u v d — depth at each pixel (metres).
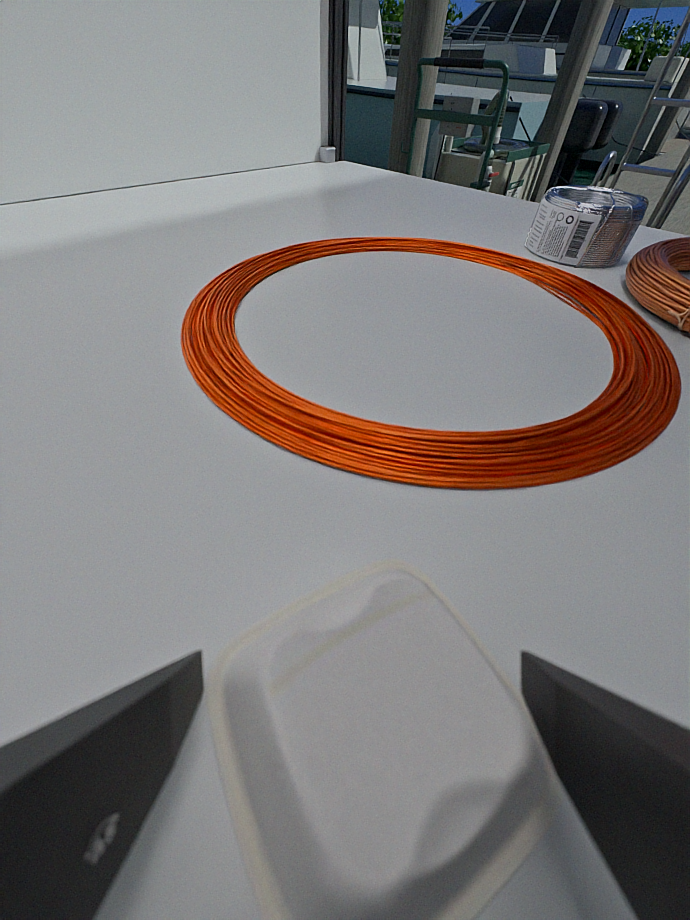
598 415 0.165
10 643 0.097
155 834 0.074
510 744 0.066
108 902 0.068
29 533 0.119
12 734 0.084
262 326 0.216
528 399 0.176
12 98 0.336
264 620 0.102
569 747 0.066
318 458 0.142
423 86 2.567
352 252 0.305
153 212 0.366
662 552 0.122
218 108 0.452
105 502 0.128
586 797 0.062
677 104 2.094
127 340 0.201
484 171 2.032
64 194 0.395
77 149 0.384
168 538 0.119
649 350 0.201
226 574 0.112
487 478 0.139
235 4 0.411
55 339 0.199
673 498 0.137
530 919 0.068
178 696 0.076
